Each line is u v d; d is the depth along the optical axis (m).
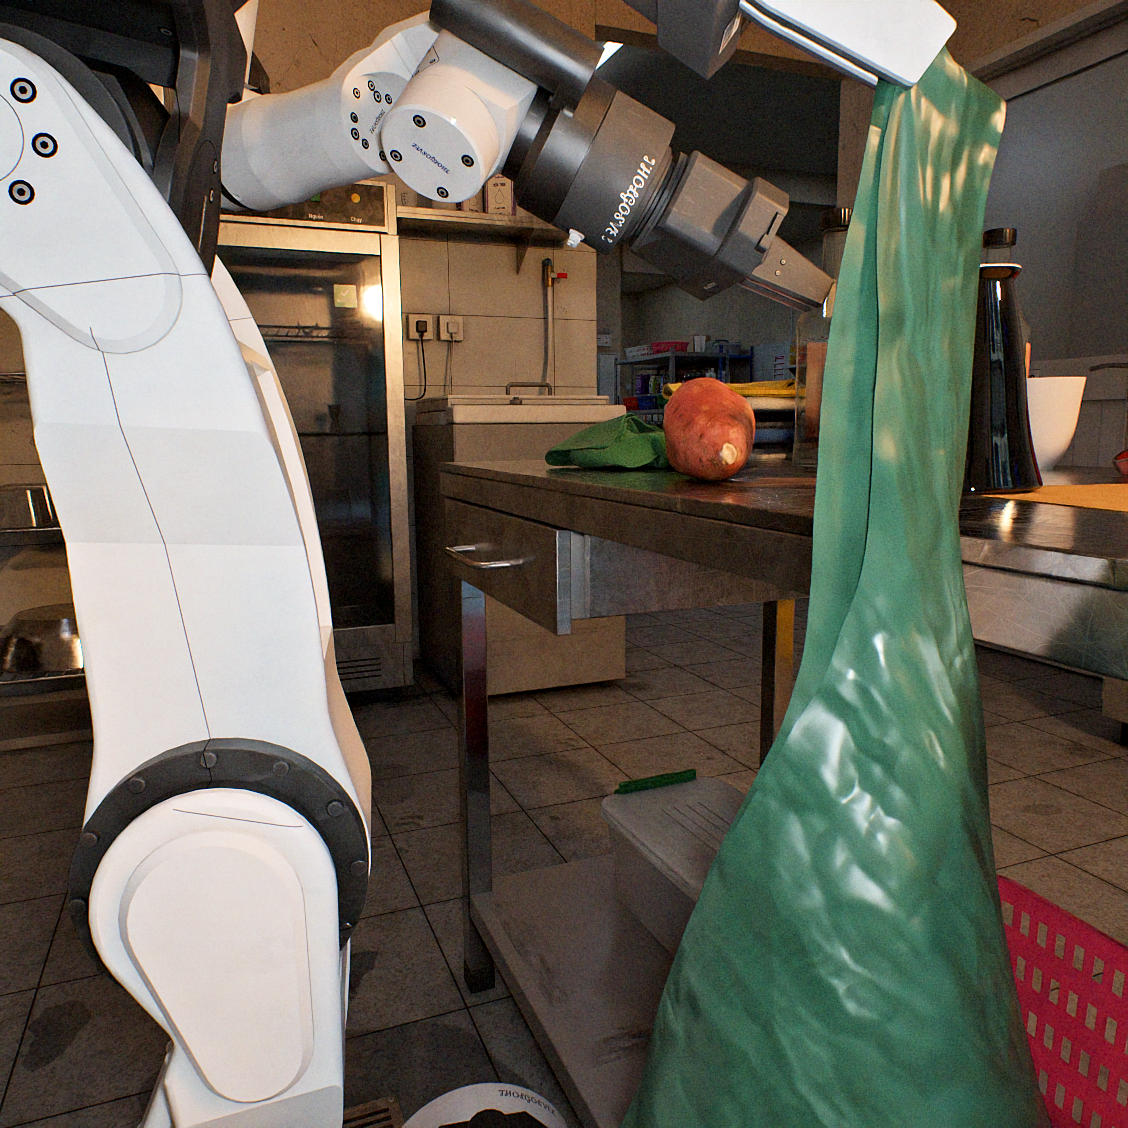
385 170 0.586
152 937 0.398
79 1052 1.201
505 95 0.501
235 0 0.492
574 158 0.511
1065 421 0.871
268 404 0.507
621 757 2.255
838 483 0.287
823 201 7.079
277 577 0.432
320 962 0.425
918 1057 0.281
